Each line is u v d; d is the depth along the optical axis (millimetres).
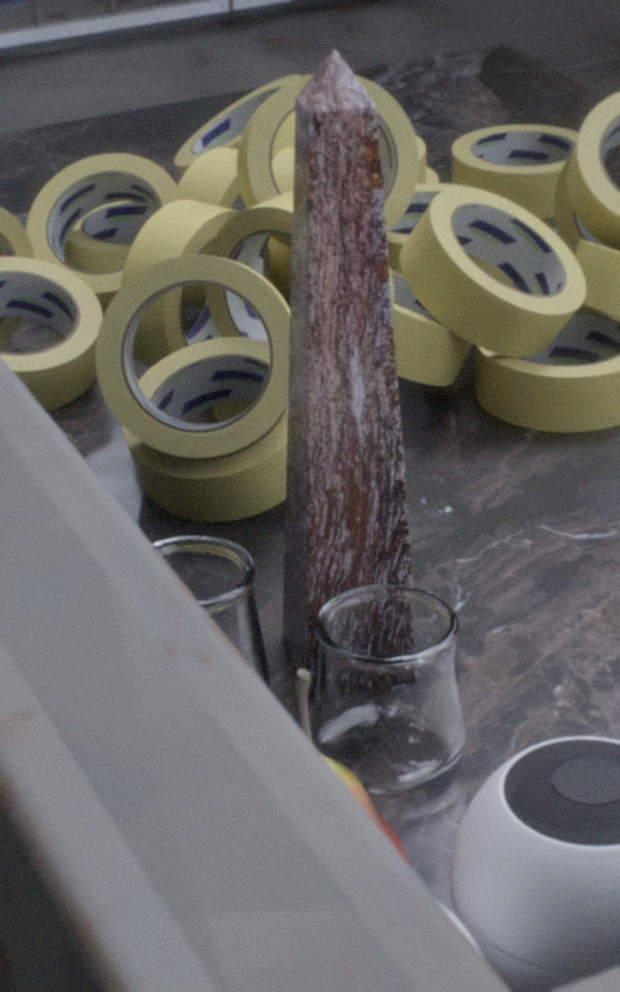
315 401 859
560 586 1003
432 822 843
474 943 671
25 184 1540
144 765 282
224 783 278
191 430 1034
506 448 1134
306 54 1820
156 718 292
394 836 752
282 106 1178
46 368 1170
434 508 1077
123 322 1028
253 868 261
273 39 1865
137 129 1644
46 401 1190
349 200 822
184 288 1276
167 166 1564
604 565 1019
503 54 1788
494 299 1120
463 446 1138
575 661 944
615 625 970
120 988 244
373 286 842
